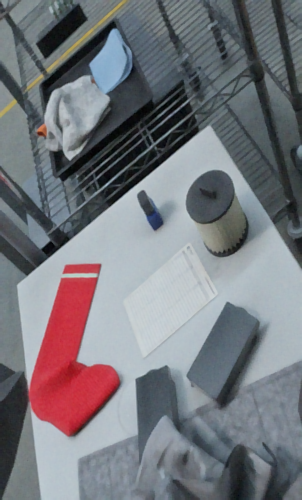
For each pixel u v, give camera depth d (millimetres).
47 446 672
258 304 604
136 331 685
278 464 481
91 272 788
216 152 773
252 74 917
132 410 627
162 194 793
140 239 770
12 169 2582
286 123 1698
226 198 604
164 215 767
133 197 828
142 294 712
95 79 1154
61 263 846
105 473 599
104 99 1058
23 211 2071
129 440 603
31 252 889
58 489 628
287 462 493
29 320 819
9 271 2153
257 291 613
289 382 532
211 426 556
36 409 710
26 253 885
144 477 541
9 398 110
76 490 613
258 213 671
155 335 664
